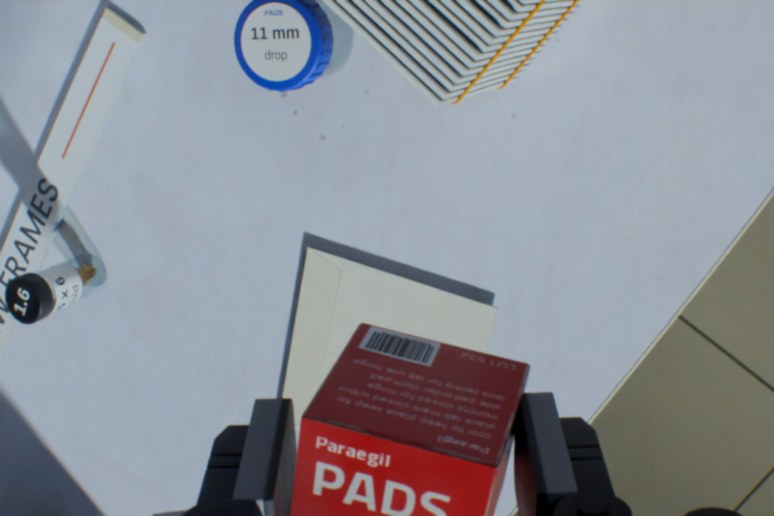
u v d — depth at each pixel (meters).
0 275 0.547
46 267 0.537
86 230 0.522
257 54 0.427
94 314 0.532
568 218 0.431
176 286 0.509
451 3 0.339
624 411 1.333
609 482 0.185
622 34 0.406
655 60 0.404
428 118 0.443
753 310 1.245
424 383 0.201
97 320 0.532
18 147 0.527
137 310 0.521
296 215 0.476
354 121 0.456
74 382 0.548
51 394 0.556
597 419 1.349
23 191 0.532
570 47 0.415
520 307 0.447
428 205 0.452
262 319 0.495
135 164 0.502
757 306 1.242
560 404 0.450
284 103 0.466
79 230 0.524
